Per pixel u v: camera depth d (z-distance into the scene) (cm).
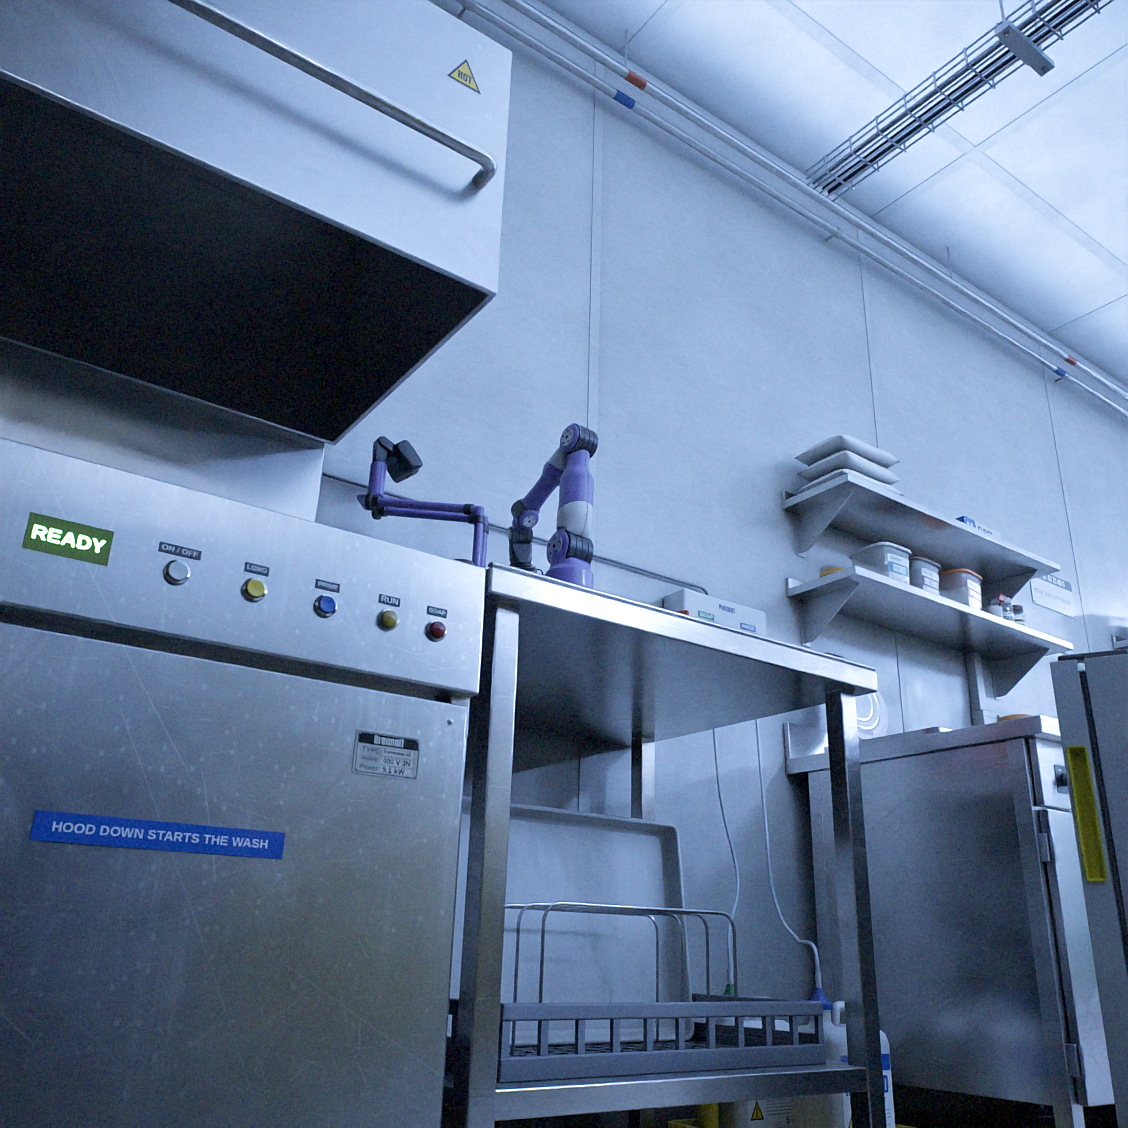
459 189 158.3
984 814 218.9
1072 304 415.7
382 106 145.9
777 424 307.1
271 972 109.2
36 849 99.4
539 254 265.9
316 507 200.2
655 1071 142.2
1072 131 329.8
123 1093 98.1
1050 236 377.5
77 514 109.4
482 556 192.6
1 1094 92.4
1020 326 401.6
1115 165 343.2
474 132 163.9
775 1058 156.3
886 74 310.9
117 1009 99.7
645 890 193.6
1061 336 437.0
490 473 235.7
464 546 225.5
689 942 232.1
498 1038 123.8
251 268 204.7
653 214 299.6
